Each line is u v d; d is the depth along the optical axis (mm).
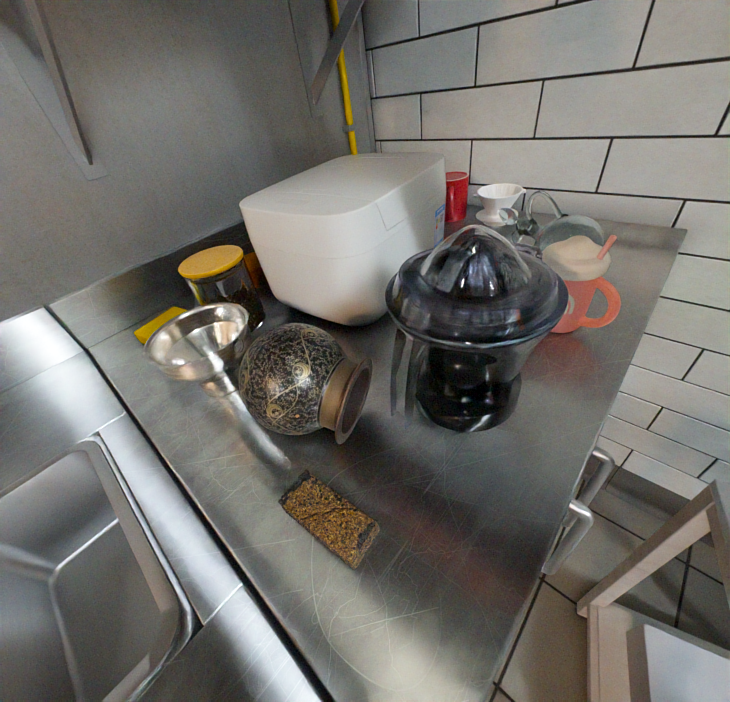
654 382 856
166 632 272
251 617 274
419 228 528
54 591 446
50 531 447
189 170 666
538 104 697
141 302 671
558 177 745
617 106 619
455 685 228
